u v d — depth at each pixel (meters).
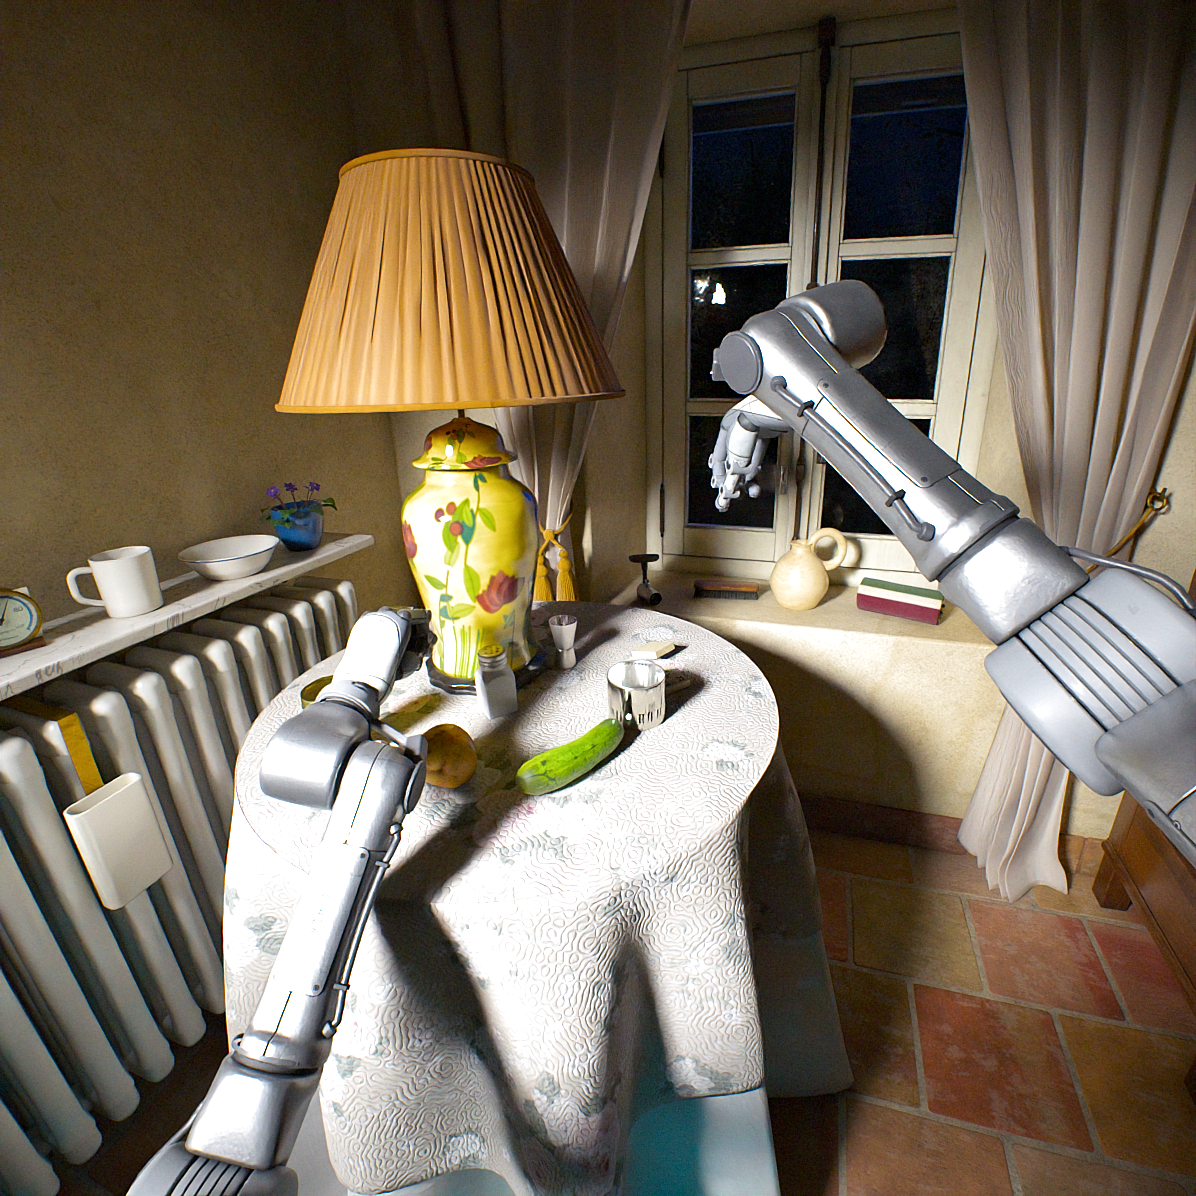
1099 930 1.259
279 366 1.232
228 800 0.995
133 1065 0.881
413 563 0.858
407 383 0.630
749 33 1.328
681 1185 0.798
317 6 1.213
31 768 0.711
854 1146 0.911
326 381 0.649
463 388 0.636
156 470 1.007
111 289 0.908
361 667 0.630
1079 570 0.339
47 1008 0.771
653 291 1.588
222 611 1.102
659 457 1.730
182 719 0.949
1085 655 0.305
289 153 1.195
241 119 1.084
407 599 1.718
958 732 1.396
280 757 0.519
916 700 1.403
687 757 0.754
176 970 0.917
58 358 0.849
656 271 1.569
